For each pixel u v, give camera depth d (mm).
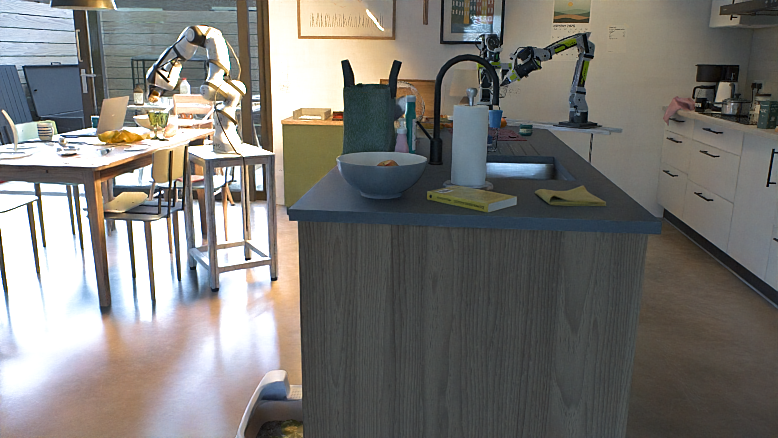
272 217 3650
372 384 1710
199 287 3627
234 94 3572
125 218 3301
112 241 4482
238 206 5543
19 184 6340
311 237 1627
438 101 2231
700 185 4371
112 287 3611
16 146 3480
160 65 3684
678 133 4834
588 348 1626
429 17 5139
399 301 1645
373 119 2157
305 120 4996
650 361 2810
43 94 7234
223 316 3234
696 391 2562
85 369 2680
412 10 5139
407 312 1650
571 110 3344
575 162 2361
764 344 2991
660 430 2291
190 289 3595
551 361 1644
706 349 2932
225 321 3174
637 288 1575
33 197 3744
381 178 1656
